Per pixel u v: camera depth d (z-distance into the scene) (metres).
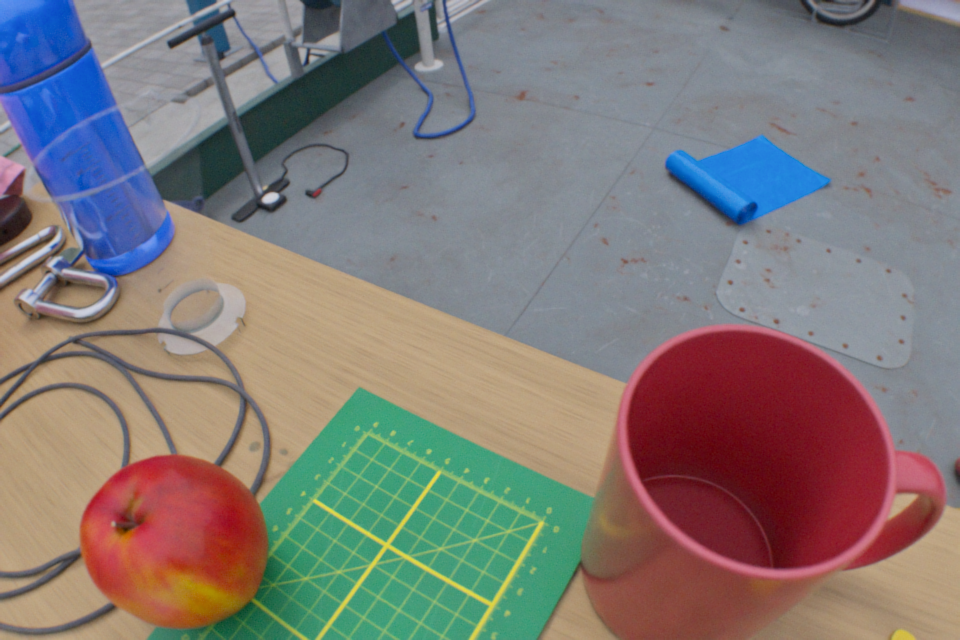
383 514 0.246
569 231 1.680
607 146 1.981
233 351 0.321
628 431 0.194
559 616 0.213
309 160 2.066
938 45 2.620
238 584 0.190
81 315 0.339
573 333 1.418
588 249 1.621
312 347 0.319
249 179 1.837
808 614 0.201
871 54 2.503
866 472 0.155
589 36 2.686
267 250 0.381
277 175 2.017
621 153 1.945
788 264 1.521
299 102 2.176
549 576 0.222
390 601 0.219
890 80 2.301
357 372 0.305
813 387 0.177
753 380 0.192
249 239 0.391
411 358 0.309
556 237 1.666
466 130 2.117
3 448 0.280
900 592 0.199
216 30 2.854
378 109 2.294
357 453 0.268
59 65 0.280
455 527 0.240
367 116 2.260
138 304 0.355
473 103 2.222
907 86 2.261
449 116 2.202
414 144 2.077
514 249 1.643
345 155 2.066
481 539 0.235
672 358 0.180
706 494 0.237
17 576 0.225
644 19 2.828
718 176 1.703
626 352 1.365
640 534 0.148
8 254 0.400
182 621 0.181
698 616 0.154
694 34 2.668
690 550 0.132
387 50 2.500
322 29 2.015
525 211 1.758
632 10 2.930
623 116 2.121
